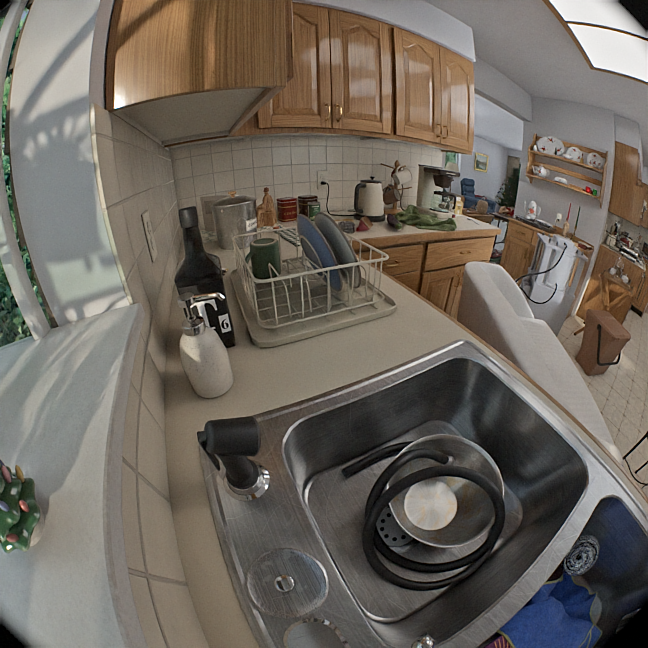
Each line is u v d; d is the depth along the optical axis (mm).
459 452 417
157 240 618
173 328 572
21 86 96
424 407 514
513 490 366
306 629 128
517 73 1271
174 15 185
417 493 412
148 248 507
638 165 883
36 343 264
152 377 367
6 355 233
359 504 409
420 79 1036
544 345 1093
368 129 1123
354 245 1083
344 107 1029
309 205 1328
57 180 215
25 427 147
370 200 1315
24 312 244
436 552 308
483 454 378
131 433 230
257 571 188
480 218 4536
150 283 484
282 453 323
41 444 139
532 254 2211
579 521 156
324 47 814
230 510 251
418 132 1218
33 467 117
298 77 874
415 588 250
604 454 221
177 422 359
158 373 405
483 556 267
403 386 439
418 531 339
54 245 254
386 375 437
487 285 949
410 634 146
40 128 159
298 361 478
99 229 281
